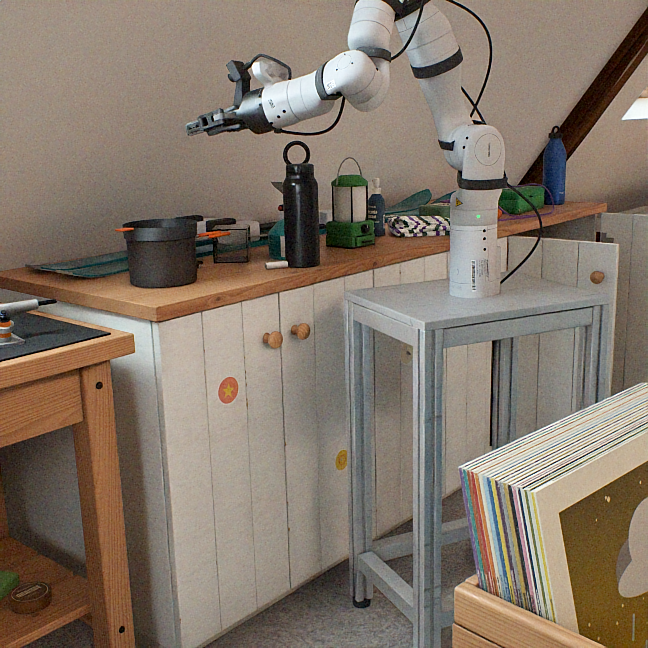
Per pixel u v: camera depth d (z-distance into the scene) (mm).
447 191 3273
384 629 1877
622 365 2976
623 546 753
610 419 828
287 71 1524
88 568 1613
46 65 1632
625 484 762
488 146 1640
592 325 1697
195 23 1799
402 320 1597
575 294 1718
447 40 1575
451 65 1588
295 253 1864
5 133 1690
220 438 1713
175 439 1624
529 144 3452
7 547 1865
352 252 2056
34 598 1618
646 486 785
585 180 4257
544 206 2867
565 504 701
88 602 1646
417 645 1710
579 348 1740
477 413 2470
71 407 1495
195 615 1729
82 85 1726
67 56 1649
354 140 2559
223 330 1678
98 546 1573
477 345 2417
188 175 2166
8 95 1627
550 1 2703
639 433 792
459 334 1568
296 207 1838
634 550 764
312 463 1941
